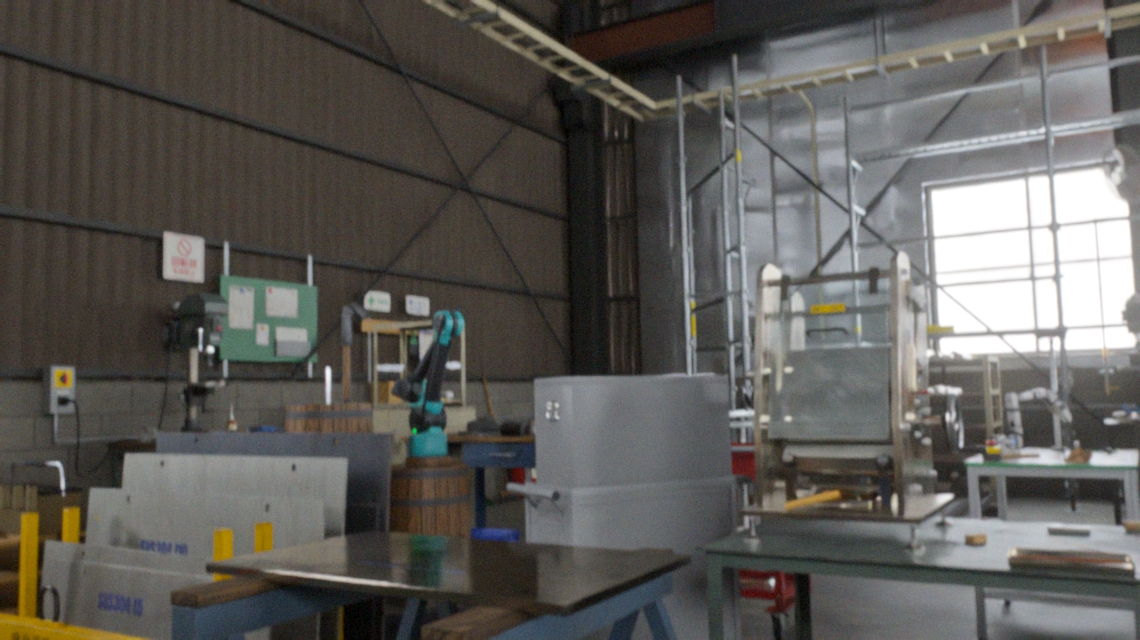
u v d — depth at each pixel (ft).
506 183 32.853
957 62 29.827
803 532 8.661
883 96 30.993
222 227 22.100
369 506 10.687
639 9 36.099
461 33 31.006
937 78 30.120
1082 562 6.516
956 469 29.122
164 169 20.938
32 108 18.383
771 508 8.240
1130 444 26.727
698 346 33.958
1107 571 6.441
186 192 21.327
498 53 32.883
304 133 24.570
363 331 26.034
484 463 14.018
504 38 25.846
